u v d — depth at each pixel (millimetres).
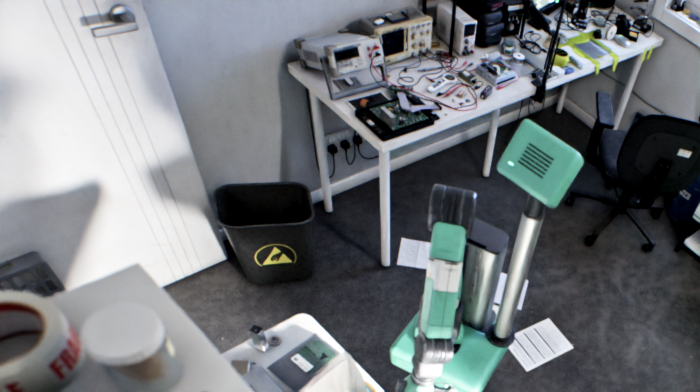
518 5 2622
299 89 2368
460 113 2303
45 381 520
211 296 2418
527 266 1398
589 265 3065
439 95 2331
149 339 508
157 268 2302
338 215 2842
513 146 1127
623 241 3239
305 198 2407
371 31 2243
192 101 2078
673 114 3360
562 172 1103
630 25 2972
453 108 2302
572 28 2913
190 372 580
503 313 1548
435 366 1268
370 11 2367
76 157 1806
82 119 1747
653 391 2691
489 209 3125
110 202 1982
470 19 2448
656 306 3011
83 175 1857
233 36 2030
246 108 2252
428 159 3238
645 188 2789
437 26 2538
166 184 2088
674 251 3295
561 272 2986
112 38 1663
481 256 1436
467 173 3250
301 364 1494
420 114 2203
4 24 1470
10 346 552
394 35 2286
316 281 2588
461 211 1147
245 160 2407
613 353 2763
